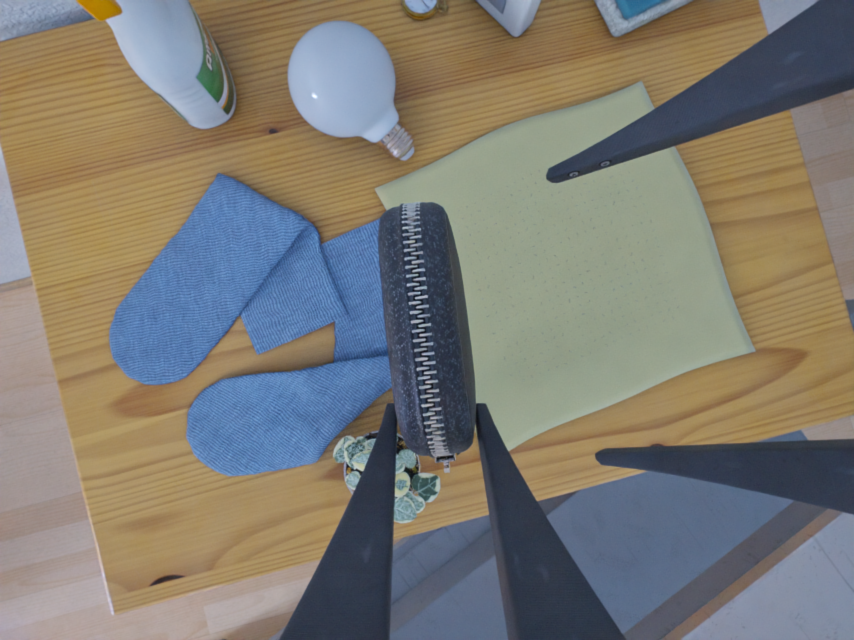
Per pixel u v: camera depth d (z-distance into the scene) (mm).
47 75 430
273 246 418
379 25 437
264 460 418
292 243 417
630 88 434
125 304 421
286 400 420
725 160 438
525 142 431
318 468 423
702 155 438
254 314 423
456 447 161
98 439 420
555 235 430
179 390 423
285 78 434
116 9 270
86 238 426
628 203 431
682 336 427
